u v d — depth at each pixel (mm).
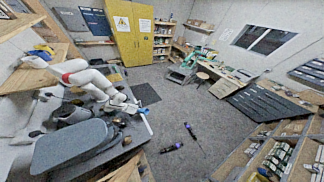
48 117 649
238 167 1168
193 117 1763
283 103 1380
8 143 411
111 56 2649
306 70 1358
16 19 574
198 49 2584
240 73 1767
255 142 1444
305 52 1312
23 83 512
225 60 2284
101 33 2060
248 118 1916
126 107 666
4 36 377
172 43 2824
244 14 1689
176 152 1291
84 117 690
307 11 1188
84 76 453
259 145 1324
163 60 3347
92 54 2378
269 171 915
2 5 529
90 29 1919
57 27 1529
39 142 391
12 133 438
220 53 2322
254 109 1746
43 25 1620
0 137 397
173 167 1163
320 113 1233
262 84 1534
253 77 1628
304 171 694
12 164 397
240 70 1870
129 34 2001
